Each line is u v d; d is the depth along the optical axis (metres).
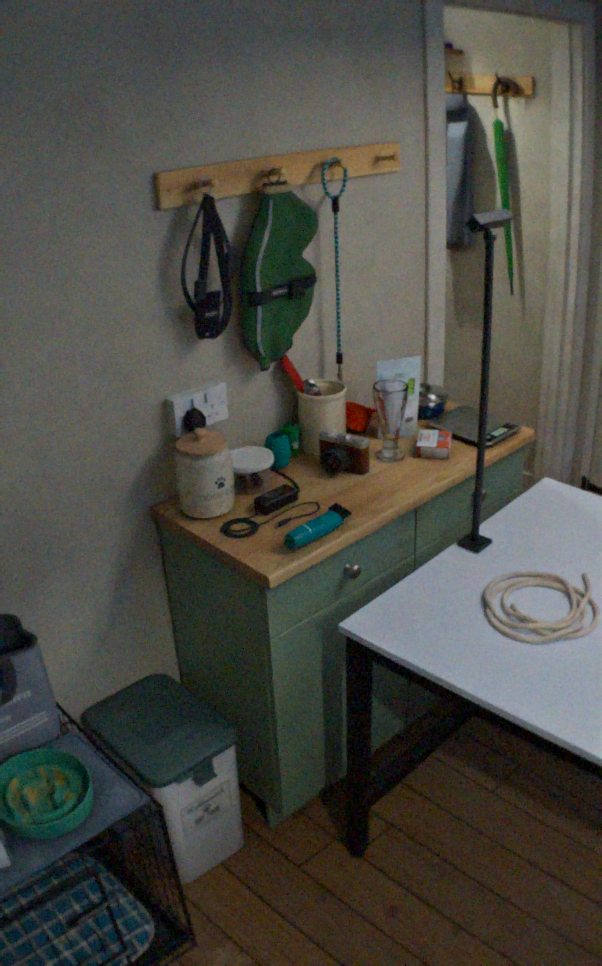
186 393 1.880
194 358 1.884
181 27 1.556
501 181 3.075
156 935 1.787
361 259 2.152
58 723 1.683
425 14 1.995
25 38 1.342
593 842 1.982
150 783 1.737
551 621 1.642
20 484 1.670
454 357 3.664
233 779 1.915
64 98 1.446
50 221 1.524
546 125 2.895
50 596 1.810
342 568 1.851
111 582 1.921
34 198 1.483
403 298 2.318
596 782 2.171
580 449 3.330
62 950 1.693
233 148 1.759
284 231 1.851
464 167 3.154
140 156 1.609
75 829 1.464
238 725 2.015
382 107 2.022
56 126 1.458
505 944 1.734
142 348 1.777
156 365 1.817
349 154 1.978
